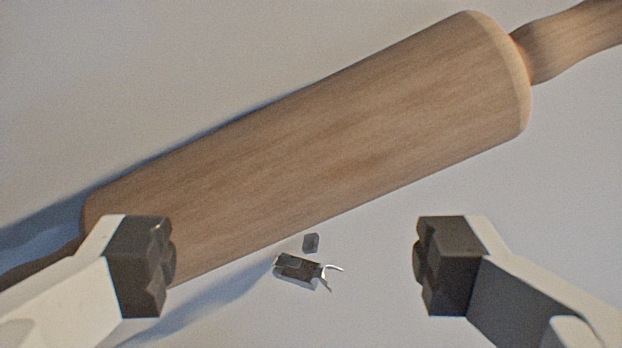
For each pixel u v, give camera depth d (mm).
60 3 137
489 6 142
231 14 140
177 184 125
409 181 127
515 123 117
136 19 140
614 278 190
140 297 91
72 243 145
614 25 118
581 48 121
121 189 132
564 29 119
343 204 127
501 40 111
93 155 158
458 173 166
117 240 90
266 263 180
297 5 140
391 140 116
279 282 184
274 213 123
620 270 188
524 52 121
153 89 149
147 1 138
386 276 185
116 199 131
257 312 190
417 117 114
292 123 121
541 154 165
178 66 146
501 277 83
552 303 75
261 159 120
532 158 165
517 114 115
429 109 113
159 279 95
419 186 168
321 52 146
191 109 152
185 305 187
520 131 122
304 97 125
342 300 189
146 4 138
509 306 83
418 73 114
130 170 160
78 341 85
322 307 190
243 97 151
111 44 142
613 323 70
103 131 154
